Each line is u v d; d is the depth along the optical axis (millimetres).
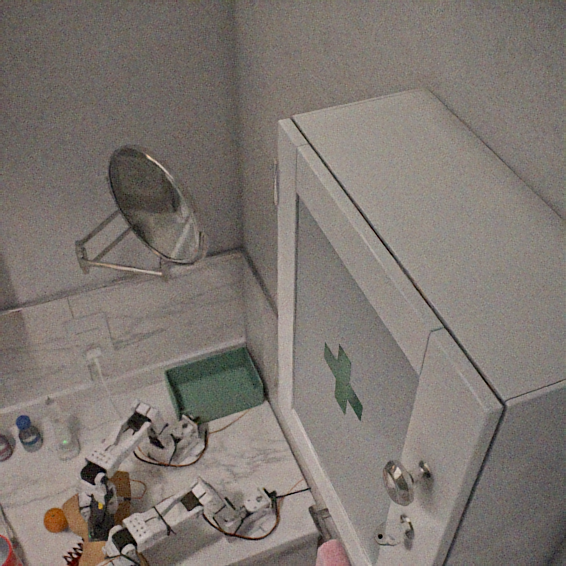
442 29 632
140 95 1222
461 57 616
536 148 556
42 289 1430
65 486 1538
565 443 503
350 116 645
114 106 1218
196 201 1424
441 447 502
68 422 1650
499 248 525
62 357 1567
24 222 1309
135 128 1262
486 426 437
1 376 1538
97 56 1148
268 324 1495
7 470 1564
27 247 1348
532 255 520
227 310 1664
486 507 532
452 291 494
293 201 663
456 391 457
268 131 1176
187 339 1681
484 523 555
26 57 1107
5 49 1087
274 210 1266
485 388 439
